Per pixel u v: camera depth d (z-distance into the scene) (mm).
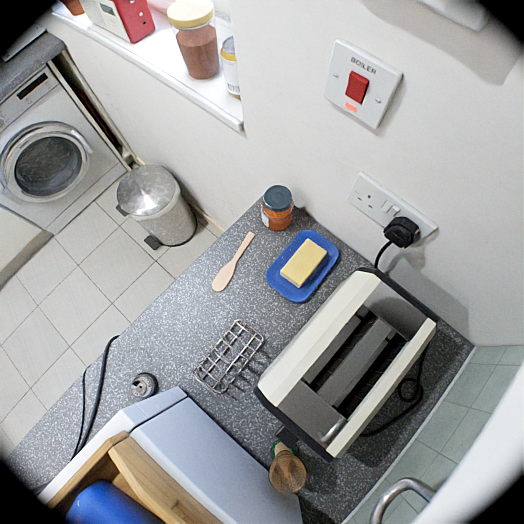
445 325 622
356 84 320
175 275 1601
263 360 607
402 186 416
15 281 1598
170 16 485
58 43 940
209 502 313
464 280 475
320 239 673
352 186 487
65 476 319
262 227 697
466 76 239
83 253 1646
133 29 636
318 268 658
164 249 1647
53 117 1197
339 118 399
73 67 1093
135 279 1596
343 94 349
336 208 596
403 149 363
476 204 343
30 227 1454
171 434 389
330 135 440
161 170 1290
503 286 413
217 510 310
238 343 617
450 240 428
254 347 615
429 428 537
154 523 283
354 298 454
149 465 309
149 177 1264
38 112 1125
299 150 528
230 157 772
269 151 606
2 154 1117
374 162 419
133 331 626
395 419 562
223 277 655
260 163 678
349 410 424
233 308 640
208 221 1659
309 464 545
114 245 1658
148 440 335
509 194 298
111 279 1598
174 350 614
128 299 1564
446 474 404
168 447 353
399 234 452
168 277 1598
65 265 1626
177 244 1627
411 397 579
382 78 295
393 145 369
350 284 484
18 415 1370
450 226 406
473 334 584
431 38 234
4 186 1219
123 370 602
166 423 406
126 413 348
